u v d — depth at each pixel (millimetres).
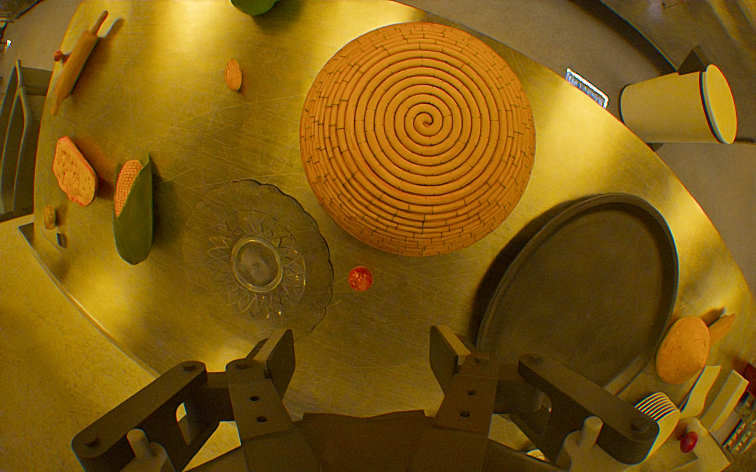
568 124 258
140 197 292
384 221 242
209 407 77
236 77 268
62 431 156
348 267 321
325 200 272
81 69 283
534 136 234
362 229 268
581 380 64
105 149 321
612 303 295
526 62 248
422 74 197
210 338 370
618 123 246
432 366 127
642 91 769
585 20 871
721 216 940
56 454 122
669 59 686
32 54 1128
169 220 334
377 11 252
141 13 263
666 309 273
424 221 234
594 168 265
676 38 530
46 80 488
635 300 290
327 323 341
